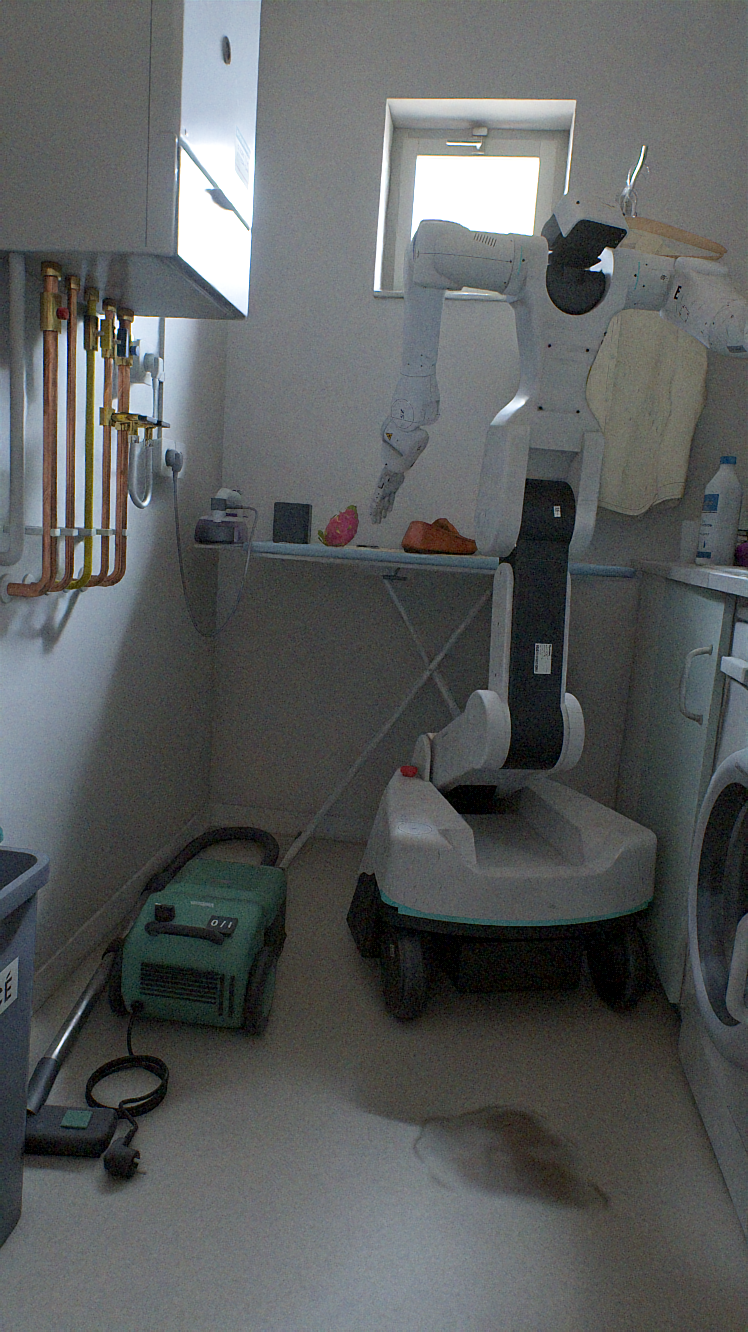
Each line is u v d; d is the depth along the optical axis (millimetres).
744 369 2280
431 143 2423
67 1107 1337
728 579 1436
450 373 2381
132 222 1241
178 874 1797
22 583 1417
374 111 2301
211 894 1712
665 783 1816
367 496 2465
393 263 2516
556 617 1685
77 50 1214
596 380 2226
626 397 2217
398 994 1632
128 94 1214
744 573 1581
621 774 2443
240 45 1441
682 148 2217
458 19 2239
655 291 1596
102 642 1809
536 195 2409
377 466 2448
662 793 1835
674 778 1743
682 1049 1590
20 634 1480
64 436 1570
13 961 1052
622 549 2394
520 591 1667
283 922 1847
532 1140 1383
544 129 2405
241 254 1548
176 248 1251
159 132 1217
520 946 1700
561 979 1731
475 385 2377
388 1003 1705
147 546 2004
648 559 2389
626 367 2203
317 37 2291
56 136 1237
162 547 2098
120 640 1899
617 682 2453
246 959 1546
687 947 1611
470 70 2254
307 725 2597
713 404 2303
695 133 2207
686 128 2208
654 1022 1751
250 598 2558
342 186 2342
